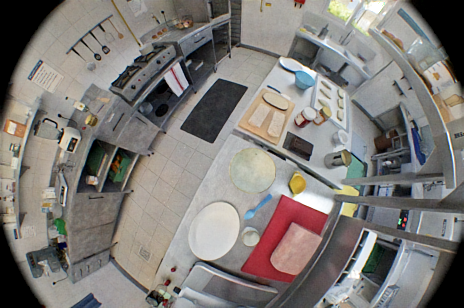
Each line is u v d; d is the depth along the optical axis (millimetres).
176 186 1341
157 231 1227
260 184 426
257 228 428
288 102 514
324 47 812
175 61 888
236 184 402
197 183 1348
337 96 555
